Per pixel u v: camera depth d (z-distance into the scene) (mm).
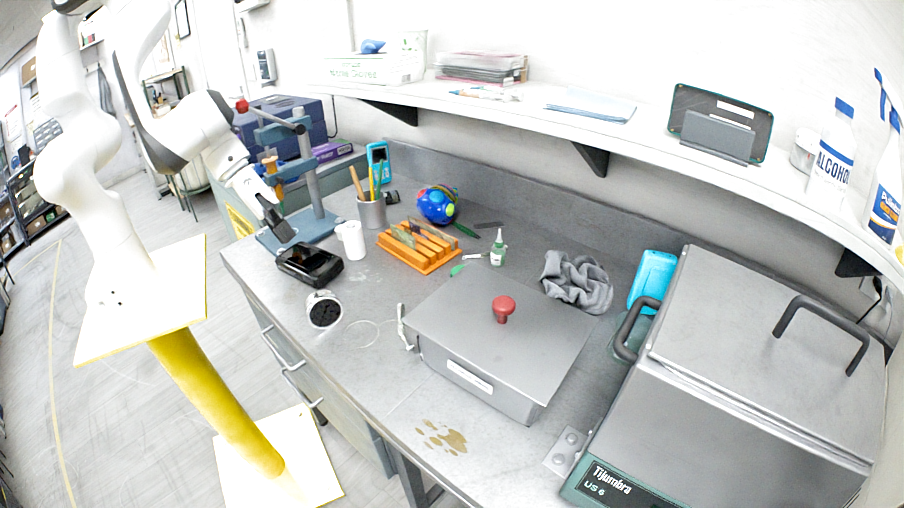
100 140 486
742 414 191
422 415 487
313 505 1053
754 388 198
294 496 1075
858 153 310
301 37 1235
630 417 267
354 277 743
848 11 174
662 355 238
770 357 216
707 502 235
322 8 1079
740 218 554
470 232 856
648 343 258
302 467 1172
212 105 541
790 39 342
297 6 1164
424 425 474
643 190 681
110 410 1267
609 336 582
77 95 404
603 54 609
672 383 226
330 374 548
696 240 611
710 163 351
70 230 2881
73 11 302
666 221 672
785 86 392
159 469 1084
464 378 497
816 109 360
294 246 791
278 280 743
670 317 267
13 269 2289
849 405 144
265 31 1397
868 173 300
